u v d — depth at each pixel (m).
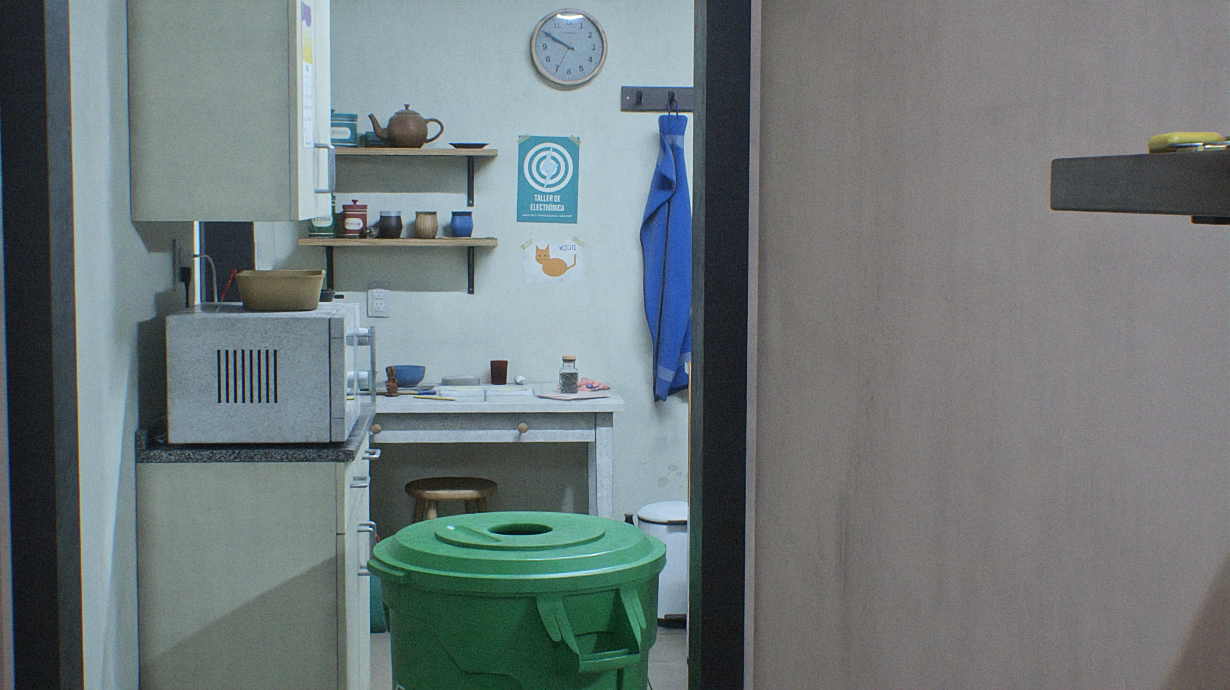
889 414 1.786
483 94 6.083
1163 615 1.073
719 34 2.586
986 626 1.446
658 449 6.235
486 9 6.059
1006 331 1.390
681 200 6.036
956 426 1.536
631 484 6.239
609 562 3.382
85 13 3.139
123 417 3.468
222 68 3.528
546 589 3.291
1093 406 1.194
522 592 3.283
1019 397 1.357
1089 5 1.200
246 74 3.533
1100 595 1.181
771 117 2.499
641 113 6.129
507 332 6.160
